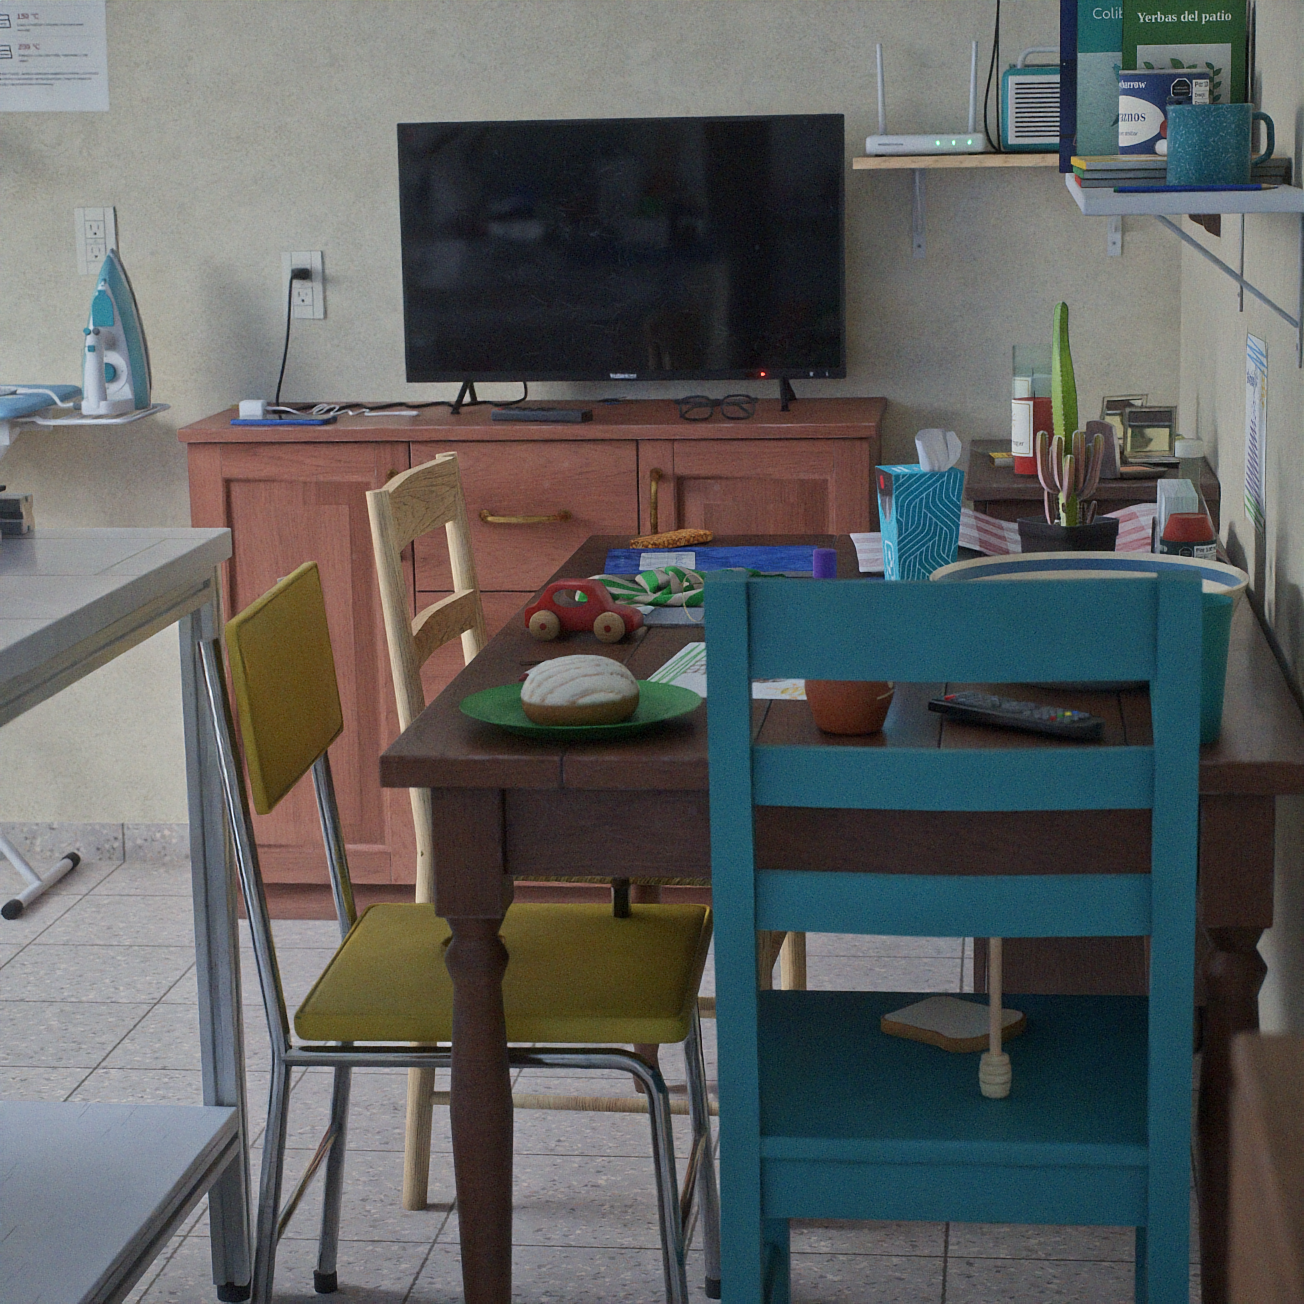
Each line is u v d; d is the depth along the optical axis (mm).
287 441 4646
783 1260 2915
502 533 4642
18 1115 3232
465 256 4807
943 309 4888
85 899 4996
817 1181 2496
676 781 2572
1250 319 3430
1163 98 3288
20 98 5010
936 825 2611
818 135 4701
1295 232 2888
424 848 3460
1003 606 2324
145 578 2873
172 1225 3006
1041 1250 3392
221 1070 3251
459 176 4784
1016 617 2325
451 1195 3602
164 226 5023
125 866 5209
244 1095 3274
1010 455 4137
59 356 5089
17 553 3021
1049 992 4078
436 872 2655
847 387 4932
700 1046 3215
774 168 4719
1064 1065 2654
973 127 4788
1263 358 3237
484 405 4922
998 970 2554
